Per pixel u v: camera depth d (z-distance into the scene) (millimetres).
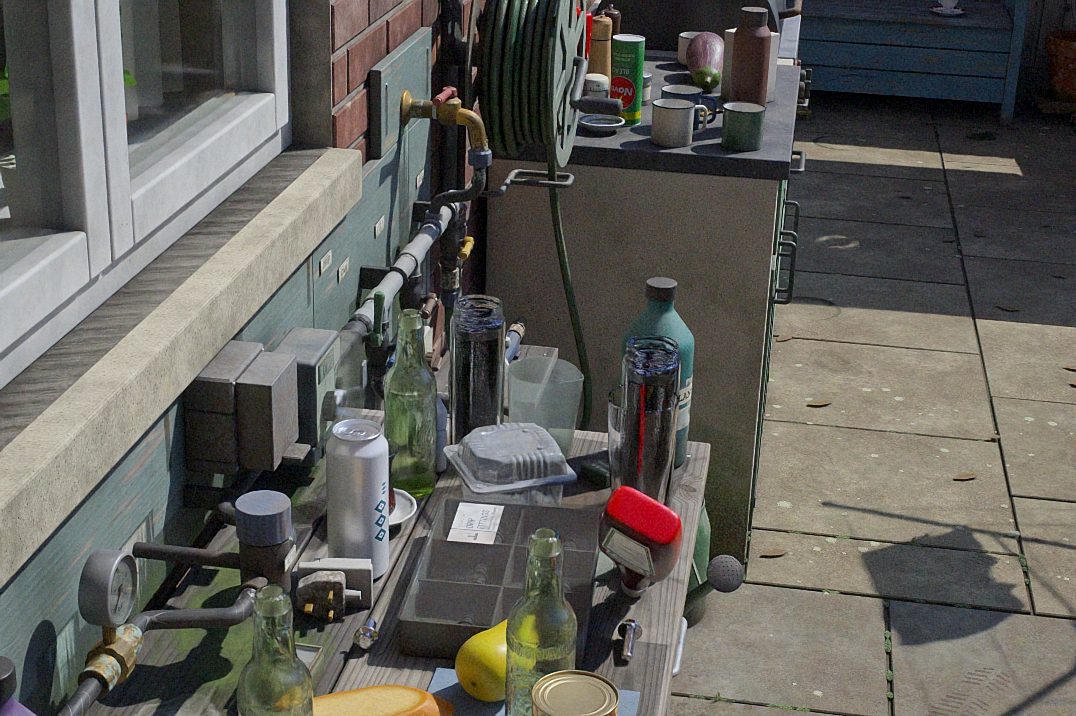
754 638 3341
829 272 5405
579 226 3389
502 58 2845
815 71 7315
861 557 3661
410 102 2610
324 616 1747
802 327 4940
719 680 3199
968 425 4330
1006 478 4064
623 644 1700
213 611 1570
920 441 4228
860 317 5033
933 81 7246
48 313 1582
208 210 2024
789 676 3219
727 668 3238
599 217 3375
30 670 1454
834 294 5213
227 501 1776
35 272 1547
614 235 3384
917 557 3668
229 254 1896
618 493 1640
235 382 1760
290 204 2077
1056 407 4454
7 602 1397
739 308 3397
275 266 1978
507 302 3477
